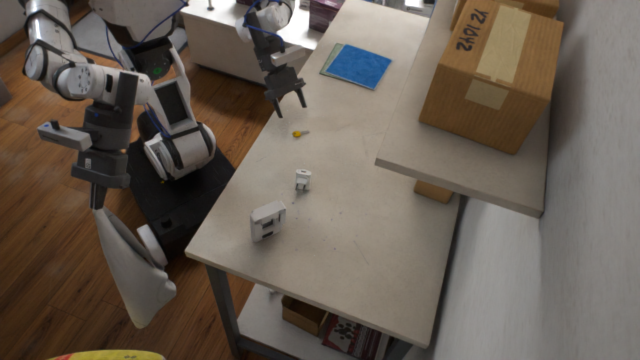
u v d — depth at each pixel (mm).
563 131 621
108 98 848
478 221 973
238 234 1099
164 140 1634
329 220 1144
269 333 1638
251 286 1964
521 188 609
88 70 825
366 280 1049
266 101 2690
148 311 1230
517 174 624
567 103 645
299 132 1320
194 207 1967
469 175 616
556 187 576
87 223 2094
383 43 1629
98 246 2026
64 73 951
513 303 589
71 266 1958
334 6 2306
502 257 707
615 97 490
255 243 1087
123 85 831
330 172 1240
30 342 1753
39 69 967
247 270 1042
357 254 1090
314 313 1693
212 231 1098
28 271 1929
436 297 1036
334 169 1248
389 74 1522
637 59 468
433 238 1134
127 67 1484
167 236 1861
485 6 682
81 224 2088
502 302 634
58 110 2518
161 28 1346
